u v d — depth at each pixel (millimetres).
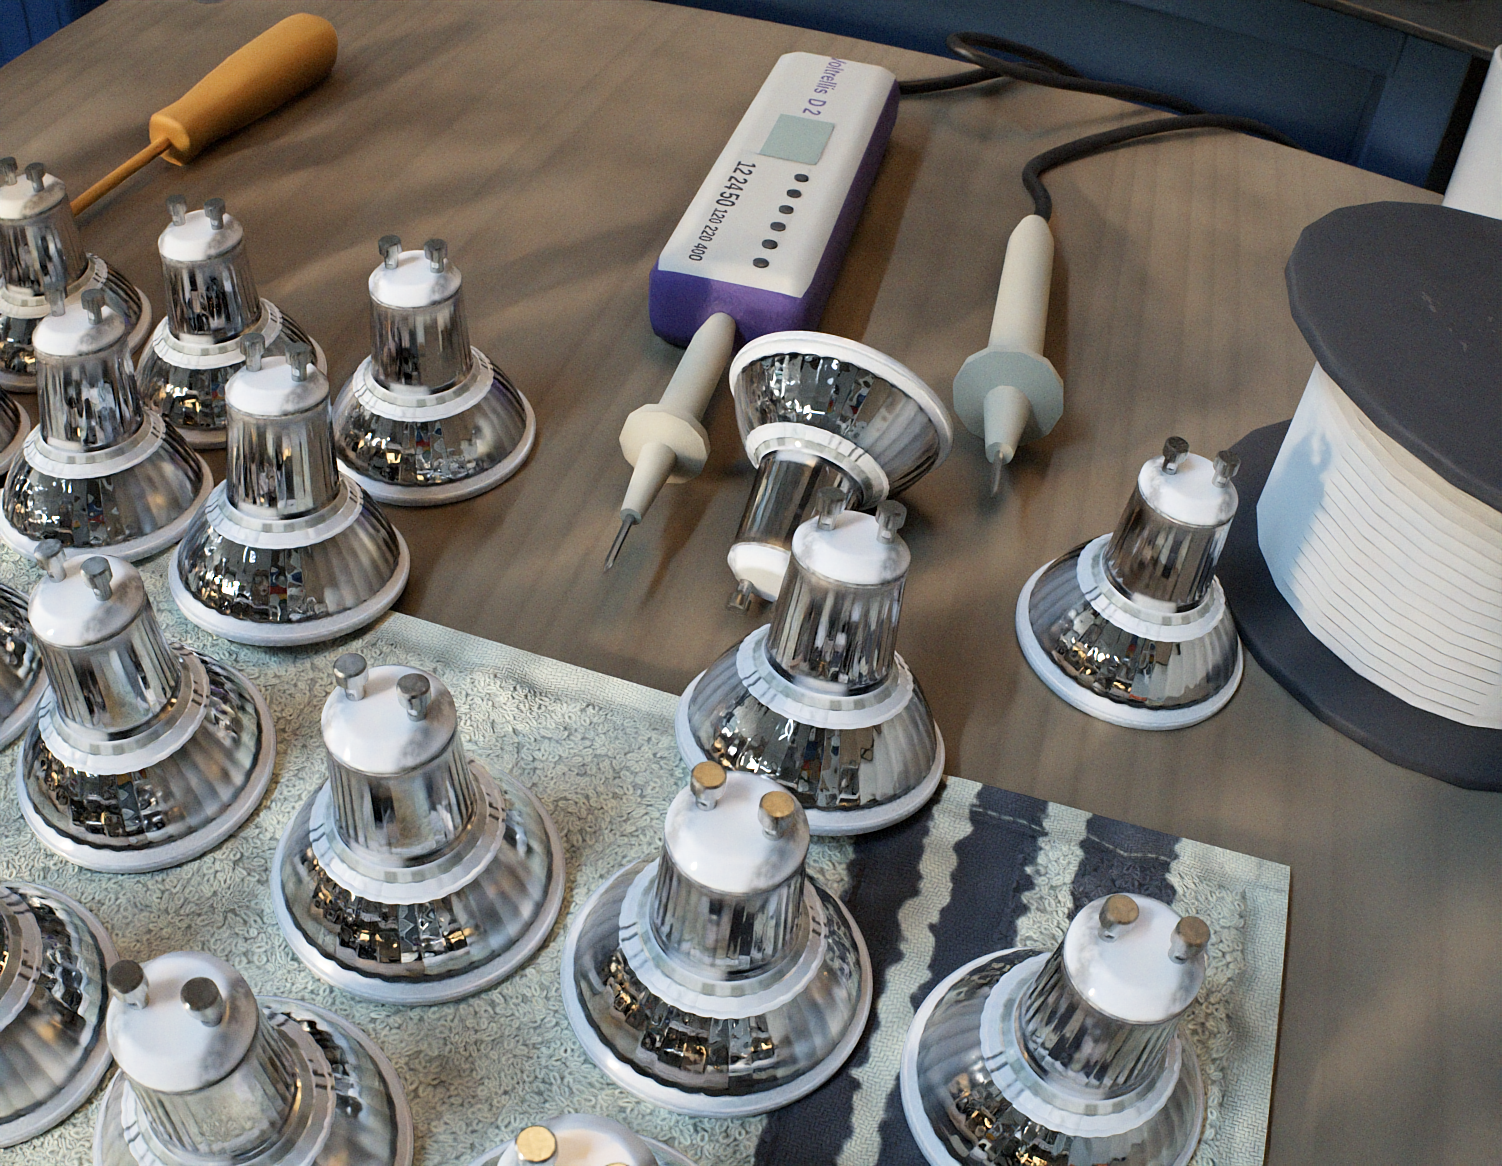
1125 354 358
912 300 366
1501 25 567
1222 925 230
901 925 227
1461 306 261
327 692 252
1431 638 258
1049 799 253
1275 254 407
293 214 378
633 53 468
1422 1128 207
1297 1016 222
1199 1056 212
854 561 221
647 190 398
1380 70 598
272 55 411
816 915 206
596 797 241
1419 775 262
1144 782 257
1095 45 673
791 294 322
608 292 358
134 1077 152
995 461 295
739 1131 199
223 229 287
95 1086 191
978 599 288
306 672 255
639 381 331
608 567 268
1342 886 242
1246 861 240
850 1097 204
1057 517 309
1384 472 251
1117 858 239
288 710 248
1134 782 257
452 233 374
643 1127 198
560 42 472
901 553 225
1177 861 239
